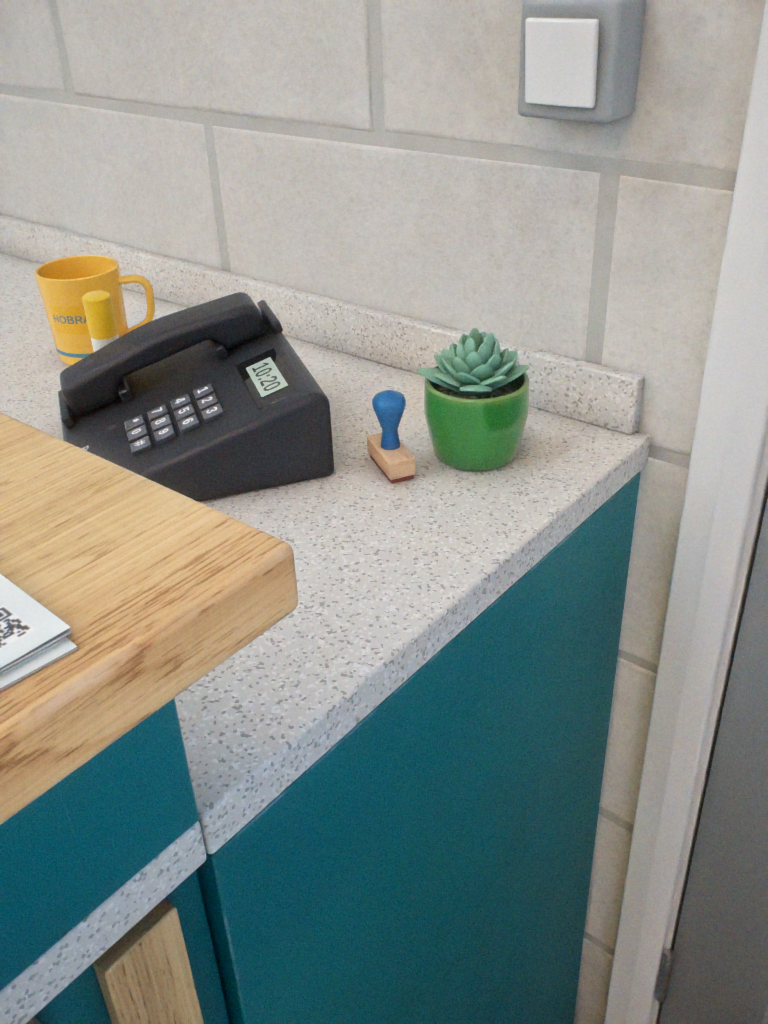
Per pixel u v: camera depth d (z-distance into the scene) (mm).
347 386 886
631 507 800
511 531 668
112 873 424
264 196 953
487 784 742
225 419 714
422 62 772
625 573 841
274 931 554
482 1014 917
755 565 781
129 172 1072
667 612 840
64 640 268
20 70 1118
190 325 786
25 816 373
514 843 836
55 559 305
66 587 292
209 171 990
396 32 775
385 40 785
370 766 582
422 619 588
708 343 721
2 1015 398
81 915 417
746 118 622
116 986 453
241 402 728
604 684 894
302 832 543
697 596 812
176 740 430
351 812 582
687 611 826
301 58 848
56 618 271
